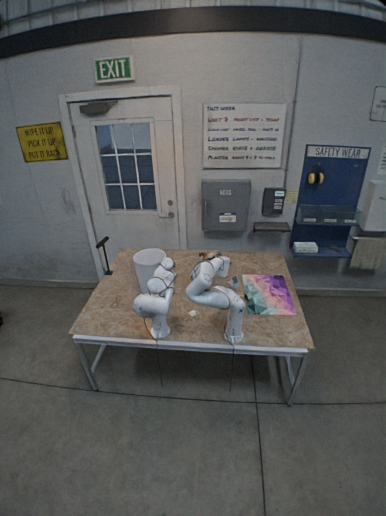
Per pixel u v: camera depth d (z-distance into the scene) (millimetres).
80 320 1963
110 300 2144
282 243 2904
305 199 2615
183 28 1955
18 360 2511
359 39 1865
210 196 2598
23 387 2263
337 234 2775
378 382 2190
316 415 2000
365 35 1824
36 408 2100
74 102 2332
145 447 1858
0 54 2104
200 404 2133
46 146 2562
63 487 1615
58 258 3279
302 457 1750
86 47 2086
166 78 2182
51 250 3225
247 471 1701
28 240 3178
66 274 3401
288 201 2654
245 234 2887
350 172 2433
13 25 1981
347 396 2111
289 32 1915
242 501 1548
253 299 2098
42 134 2501
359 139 2281
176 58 2095
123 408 2116
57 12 1936
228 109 2260
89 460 1775
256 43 1984
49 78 2231
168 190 2712
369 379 2223
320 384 2226
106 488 1625
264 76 2108
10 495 1527
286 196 2630
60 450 1826
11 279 3516
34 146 2568
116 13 1936
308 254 2742
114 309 2054
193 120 2345
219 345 1741
